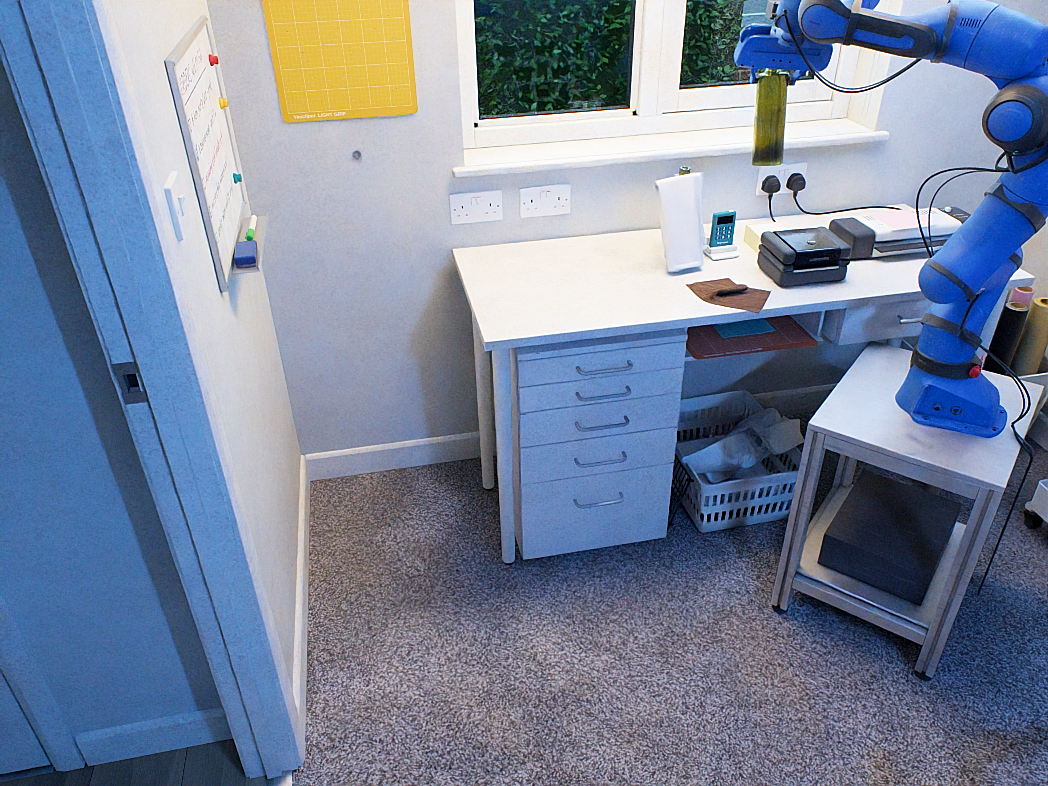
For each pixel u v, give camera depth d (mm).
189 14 1640
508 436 2038
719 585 2206
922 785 1725
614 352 1961
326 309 2331
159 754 1819
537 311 1965
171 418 1260
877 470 2603
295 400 2467
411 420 2589
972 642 2031
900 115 2372
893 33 1487
